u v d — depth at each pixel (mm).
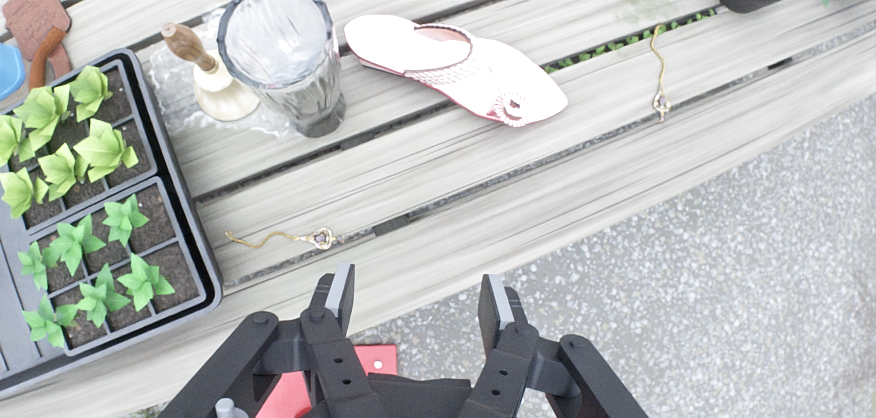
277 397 1208
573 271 1272
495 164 500
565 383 148
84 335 416
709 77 517
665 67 516
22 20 493
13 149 411
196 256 461
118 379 469
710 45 521
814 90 523
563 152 1298
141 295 378
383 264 488
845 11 536
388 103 502
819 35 530
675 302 1274
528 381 153
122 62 435
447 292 488
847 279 1299
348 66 504
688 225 1293
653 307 1271
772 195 1310
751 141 513
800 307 1285
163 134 434
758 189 1310
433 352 1243
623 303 1269
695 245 1289
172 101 495
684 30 521
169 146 465
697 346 1265
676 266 1282
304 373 156
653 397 1250
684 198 1299
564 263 1273
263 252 485
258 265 484
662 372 1256
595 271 1274
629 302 1270
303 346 153
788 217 1307
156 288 387
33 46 490
